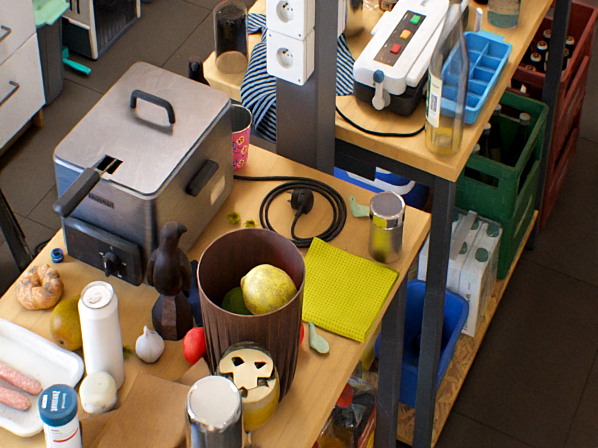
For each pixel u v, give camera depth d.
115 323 1.923
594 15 3.646
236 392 1.695
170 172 2.075
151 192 2.037
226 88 2.621
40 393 1.991
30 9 3.800
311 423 1.954
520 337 3.393
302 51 2.244
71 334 2.015
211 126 2.177
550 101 3.348
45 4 3.969
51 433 1.799
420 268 3.159
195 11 4.569
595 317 3.450
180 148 2.121
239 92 2.607
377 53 2.549
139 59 4.343
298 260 1.915
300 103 2.374
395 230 2.181
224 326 1.835
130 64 4.321
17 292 2.134
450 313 3.114
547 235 3.694
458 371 3.105
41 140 4.009
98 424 1.879
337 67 2.653
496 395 3.243
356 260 2.212
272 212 2.317
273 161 2.426
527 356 3.343
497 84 2.617
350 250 2.243
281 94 2.387
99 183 2.076
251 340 1.839
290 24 2.227
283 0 2.208
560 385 3.269
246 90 2.591
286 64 2.295
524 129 3.397
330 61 2.365
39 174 3.885
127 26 4.457
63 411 1.785
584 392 3.252
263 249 1.962
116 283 2.178
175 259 2.008
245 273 1.984
